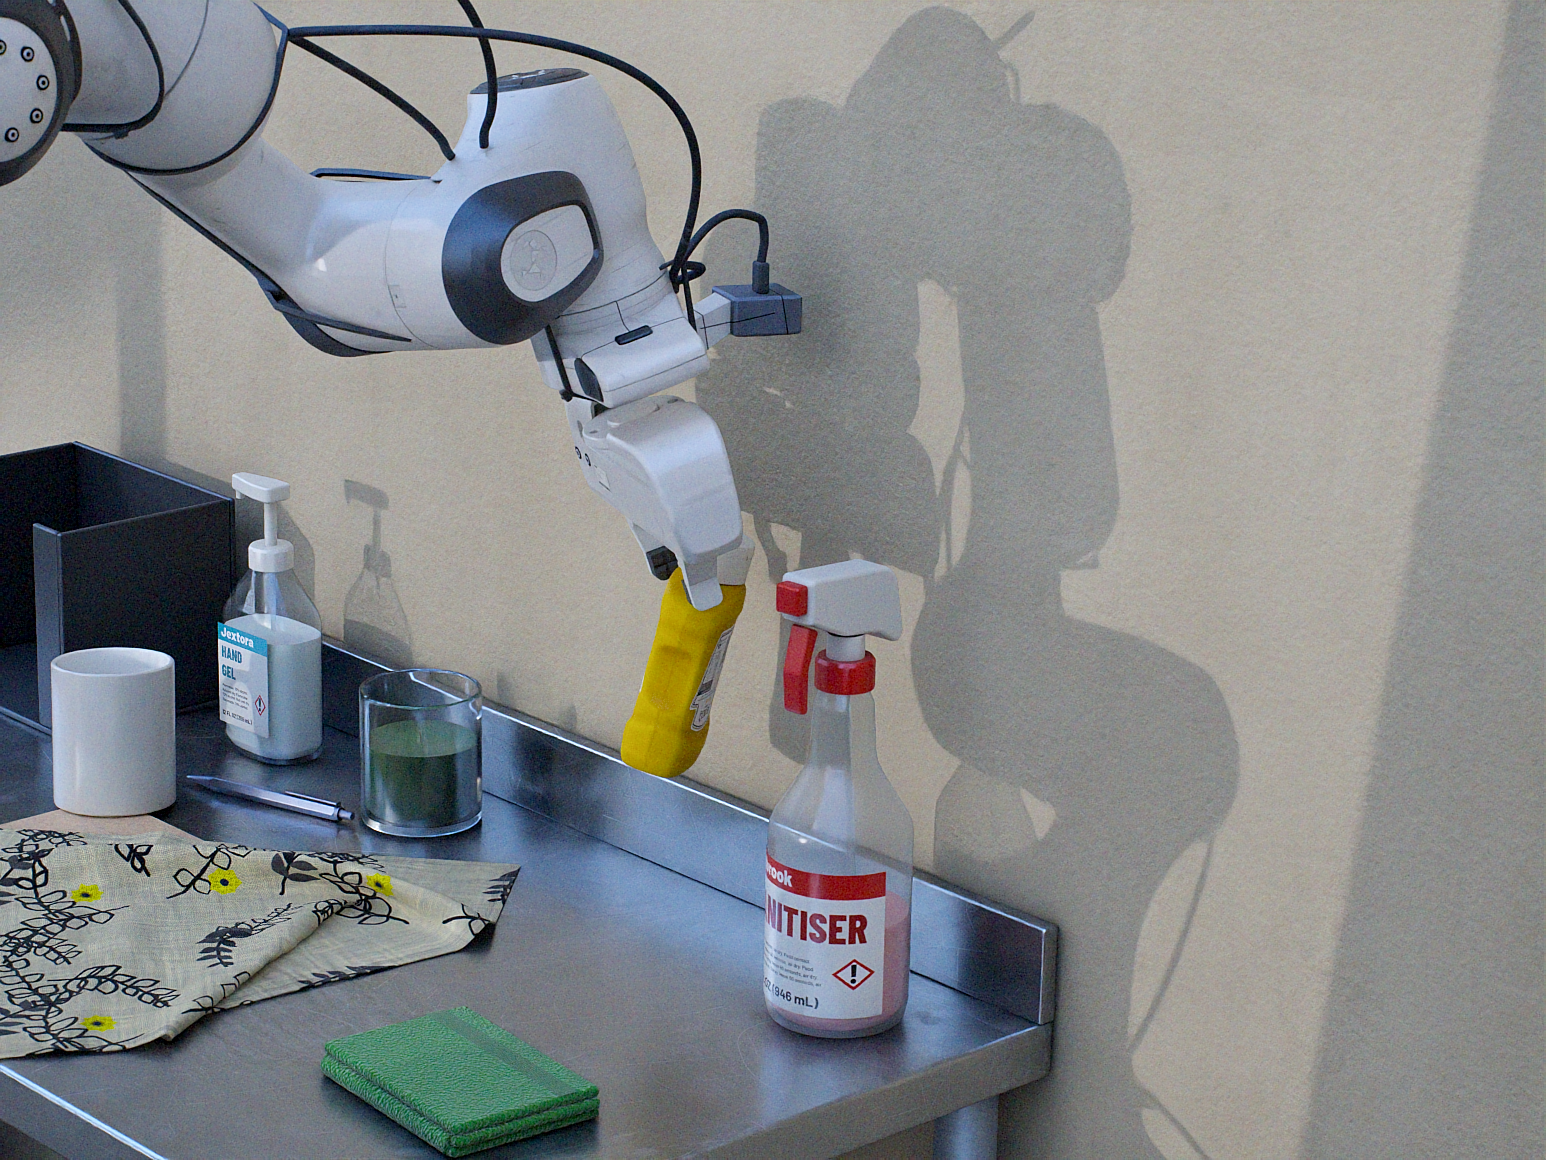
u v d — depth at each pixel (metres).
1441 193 2.006
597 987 2.354
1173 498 2.180
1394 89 2.016
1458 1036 2.100
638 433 2.268
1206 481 2.160
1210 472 2.156
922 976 2.380
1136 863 2.253
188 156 2.038
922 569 2.338
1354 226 2.051
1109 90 2.159
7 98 1.863
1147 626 2.212
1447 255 2.010
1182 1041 2.252
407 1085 2.167
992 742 2.321
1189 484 2.169
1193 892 2.224
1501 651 2.032
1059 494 2.244
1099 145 2.172
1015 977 2.320
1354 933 2.141
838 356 2.358
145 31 1.968
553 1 2.491
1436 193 2.008
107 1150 2.158
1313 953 2.166
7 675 2.869
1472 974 2.085
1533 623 2.013
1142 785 2.238
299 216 2.229
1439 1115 2.120
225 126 2.031
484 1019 2.255
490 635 2.660
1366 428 2.070
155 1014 2.290
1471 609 2.041
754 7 2.356
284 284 2.241
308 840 2.577
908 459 2.330
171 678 2.606
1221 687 2.179
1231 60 2.092
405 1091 2.160
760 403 2.417
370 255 2.206
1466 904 2.080
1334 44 2.039
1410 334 2.037
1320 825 2.145
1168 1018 2.257
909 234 2.294
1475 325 2.005
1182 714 2.205
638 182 2.269
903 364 2.318
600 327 2.261
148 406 2.915
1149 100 2.139
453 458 2.654
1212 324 2.136
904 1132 2.443
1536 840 2.037
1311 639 2.125
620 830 2.569
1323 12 2.040
